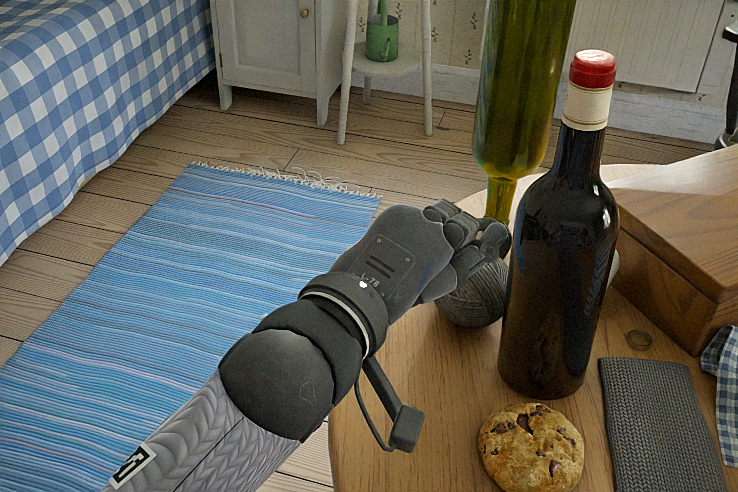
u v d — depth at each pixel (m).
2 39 1.710
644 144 2.459
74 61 1.809
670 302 0.678
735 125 1.642
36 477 1.384
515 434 0.567
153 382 1.580
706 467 0.568
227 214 2.071
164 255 1.921
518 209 0.553
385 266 0.501
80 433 1.468
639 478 0.559
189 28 2.327
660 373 0.643
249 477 0.402
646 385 0.632
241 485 0.399
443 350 0.672
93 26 1.871
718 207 0.708
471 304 0.652
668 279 0.672
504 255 0.748
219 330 1.710
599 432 0.603
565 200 0.519
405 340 0.681
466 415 0.614
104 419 1.498
